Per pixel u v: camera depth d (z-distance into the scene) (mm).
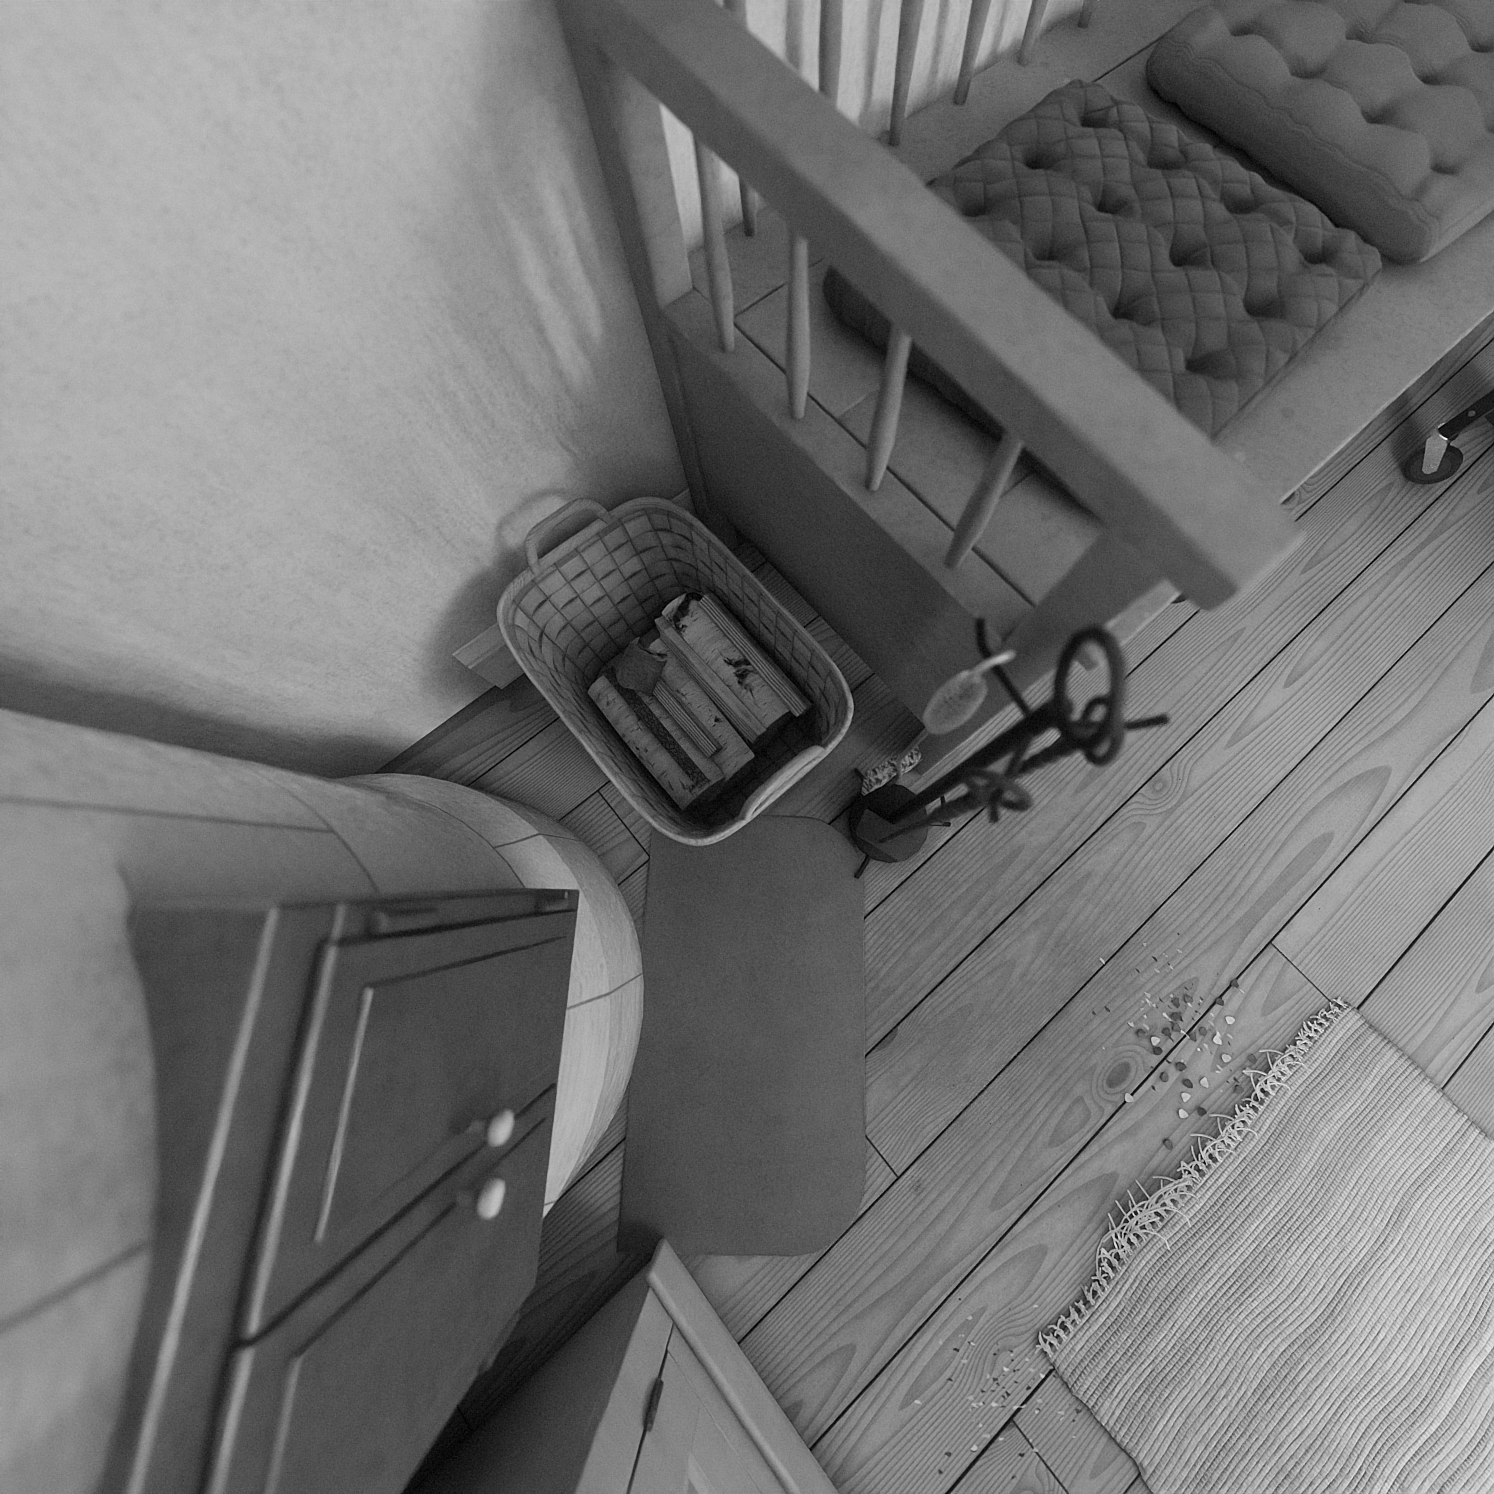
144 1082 237
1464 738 941
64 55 300
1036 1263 759
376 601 681
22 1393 186
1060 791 917
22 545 434
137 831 294
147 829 300
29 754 288
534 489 711
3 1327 184
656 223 505
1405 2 616
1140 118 561
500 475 664
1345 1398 719
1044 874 885
